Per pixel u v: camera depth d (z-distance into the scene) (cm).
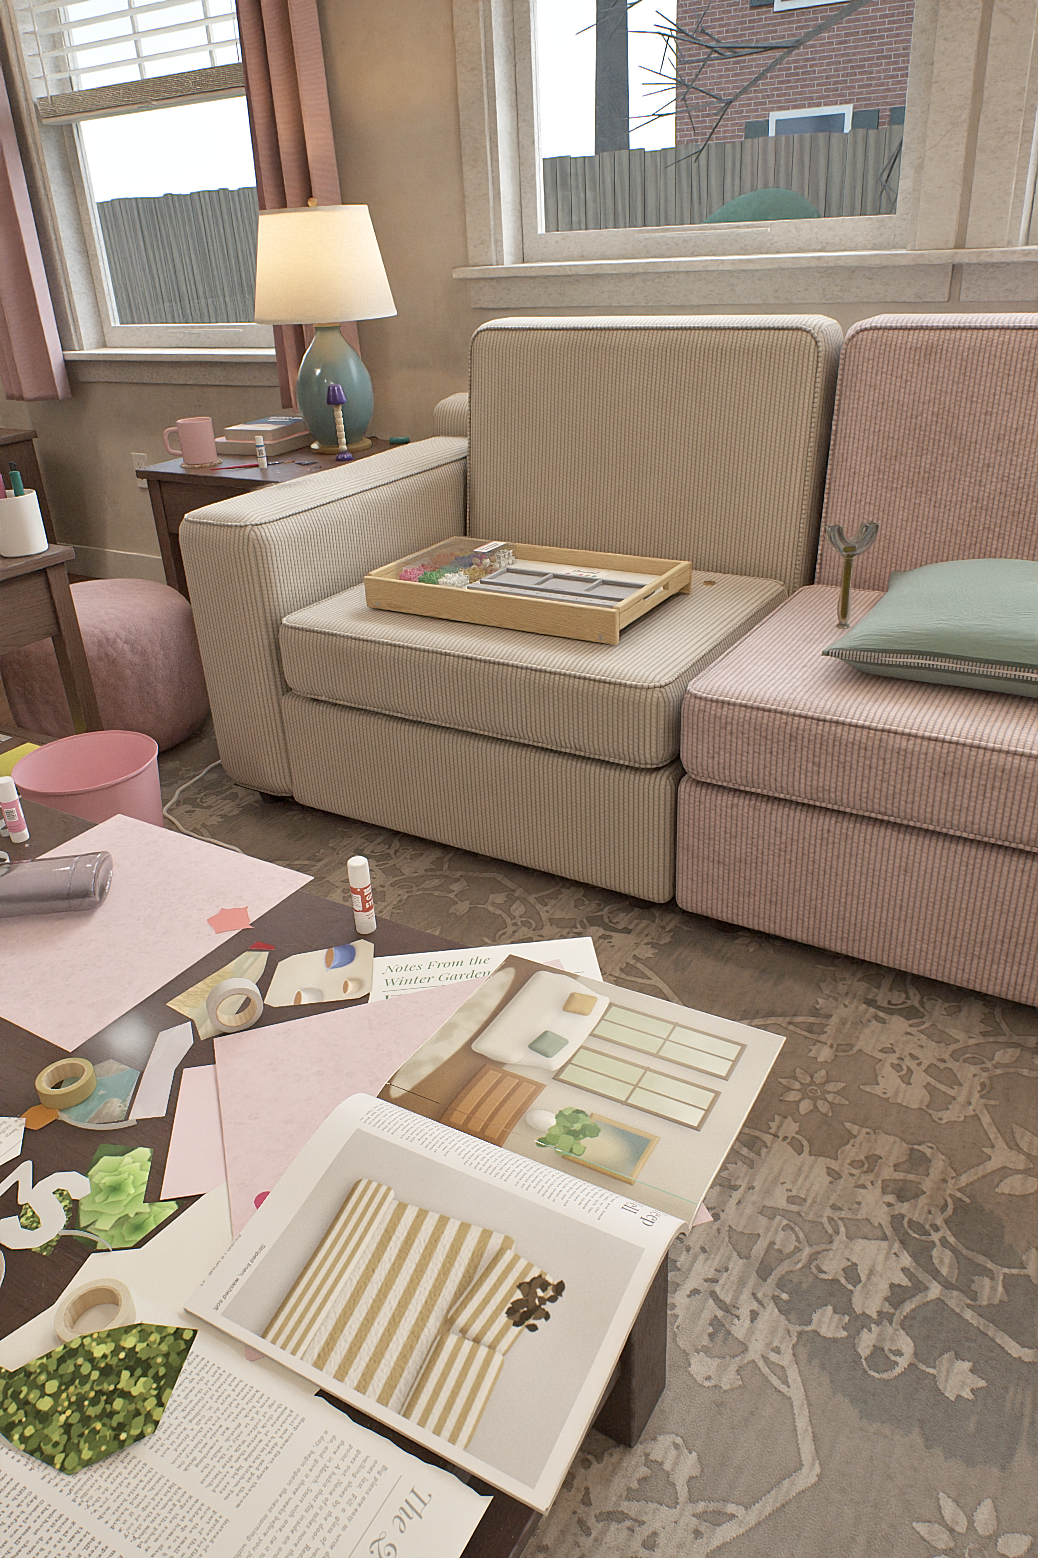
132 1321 65.7
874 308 222.4
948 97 199.7
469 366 227.1
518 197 260.6
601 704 161.9
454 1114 79.8
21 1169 78.0
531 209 260.8
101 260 341.9
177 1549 54.4
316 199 262.2
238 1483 57.3
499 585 189.0
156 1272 69.6
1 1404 61.1
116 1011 94.0
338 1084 84.2
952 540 186.0
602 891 187.9
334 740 198.3
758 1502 96.8
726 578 199.7
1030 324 172.4
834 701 146.9
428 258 271.0
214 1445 59.1
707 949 171.4
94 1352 62.9
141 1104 83.6
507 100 249.4
